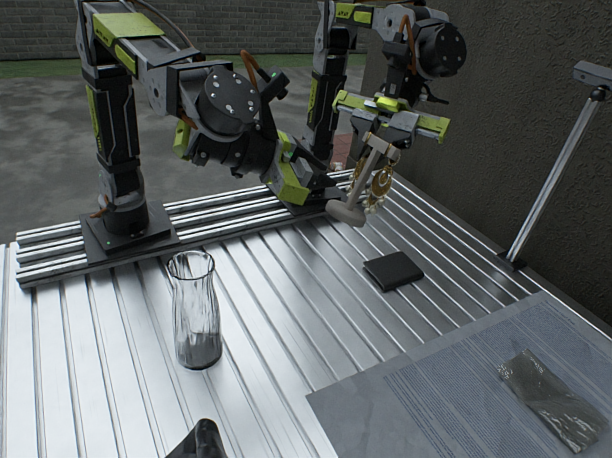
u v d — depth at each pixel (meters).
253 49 5.420
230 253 0.892
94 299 0.740
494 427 0.616
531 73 1.333
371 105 0.606
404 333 0.756
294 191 0.448
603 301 1.283
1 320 0.676
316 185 0.522
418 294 0.849
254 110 0.415
